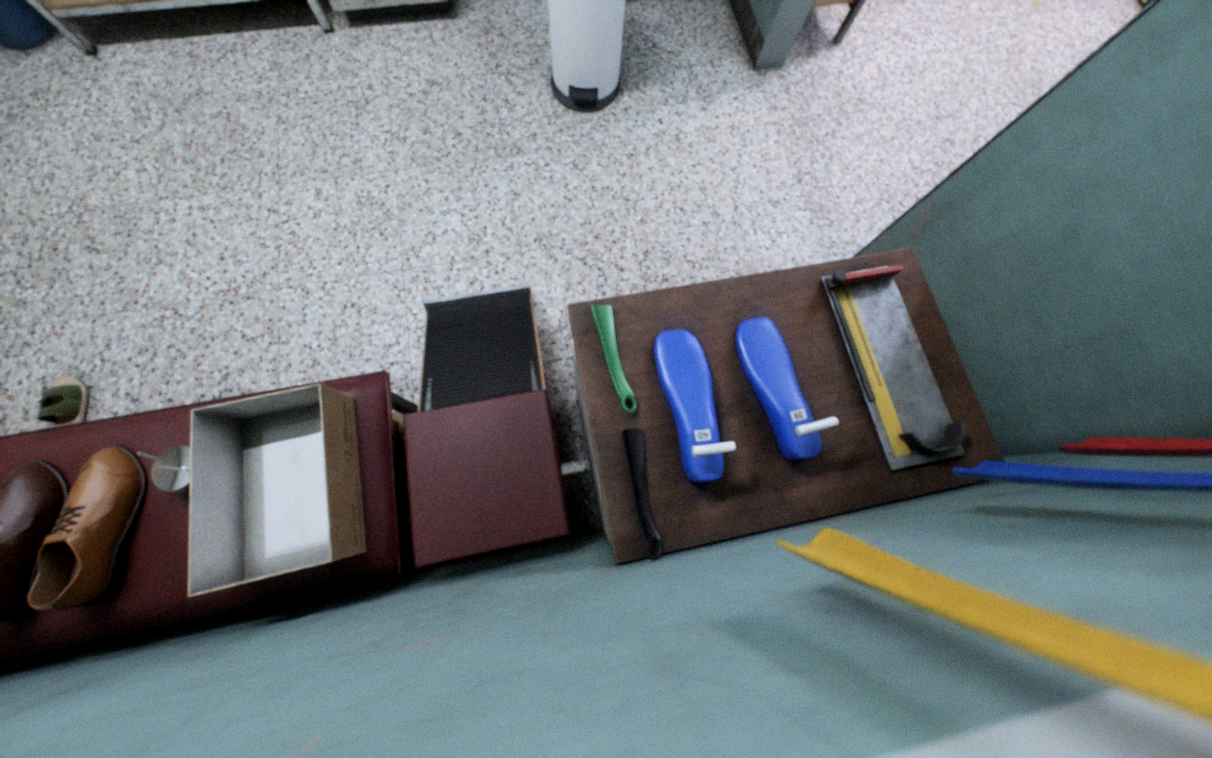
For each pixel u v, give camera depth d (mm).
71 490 769
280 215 1492
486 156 1598
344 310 1410
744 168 1640
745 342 737
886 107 1756
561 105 1678
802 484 698
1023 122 868
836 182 1643
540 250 1504
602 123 1665
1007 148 904
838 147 1689
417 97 1655
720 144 1665
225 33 1694
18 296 1370
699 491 687
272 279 1427
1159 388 738
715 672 263
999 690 193
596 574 626
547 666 326
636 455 694
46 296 1374
